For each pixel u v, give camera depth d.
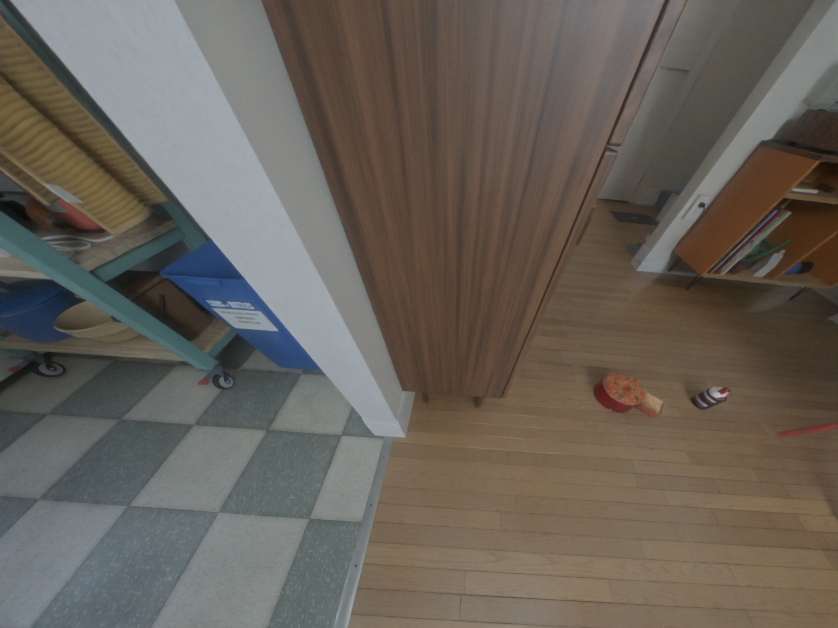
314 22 0.177
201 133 0.177
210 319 0.835
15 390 0.832
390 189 0.269
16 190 0.683
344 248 0.332
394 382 0.643
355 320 0.383
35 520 0.611
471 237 0.310
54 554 0.573
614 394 0.868
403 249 0.330
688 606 0.581
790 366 1.142
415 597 0.565
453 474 0.742
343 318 0.345
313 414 0.840
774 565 0.642
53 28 0.138
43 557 0.568
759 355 1.177
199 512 0.643
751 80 1.865
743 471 0.802
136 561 0.574
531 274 0.351
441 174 0.255
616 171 2.430
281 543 0.613
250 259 0.267
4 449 0.711
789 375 1.103
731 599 0.594
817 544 0.679
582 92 0.199
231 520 0.637
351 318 0.369
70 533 0.599
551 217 0.284
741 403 0.982
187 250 0.827
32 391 0.833
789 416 0.956
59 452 0.715
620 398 0.857
